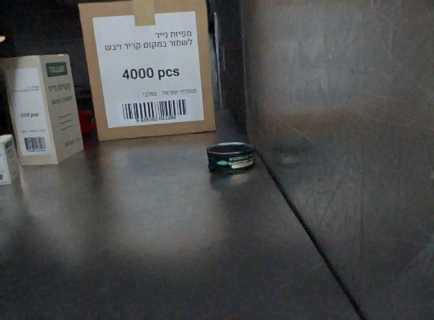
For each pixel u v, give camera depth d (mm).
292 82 465
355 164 292
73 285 369
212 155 693
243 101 1003
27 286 372
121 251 429
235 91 1202
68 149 877
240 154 683
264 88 666
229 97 1464
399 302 239
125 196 601
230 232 455
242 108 1041
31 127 813
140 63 1000
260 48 674
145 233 469
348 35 285
